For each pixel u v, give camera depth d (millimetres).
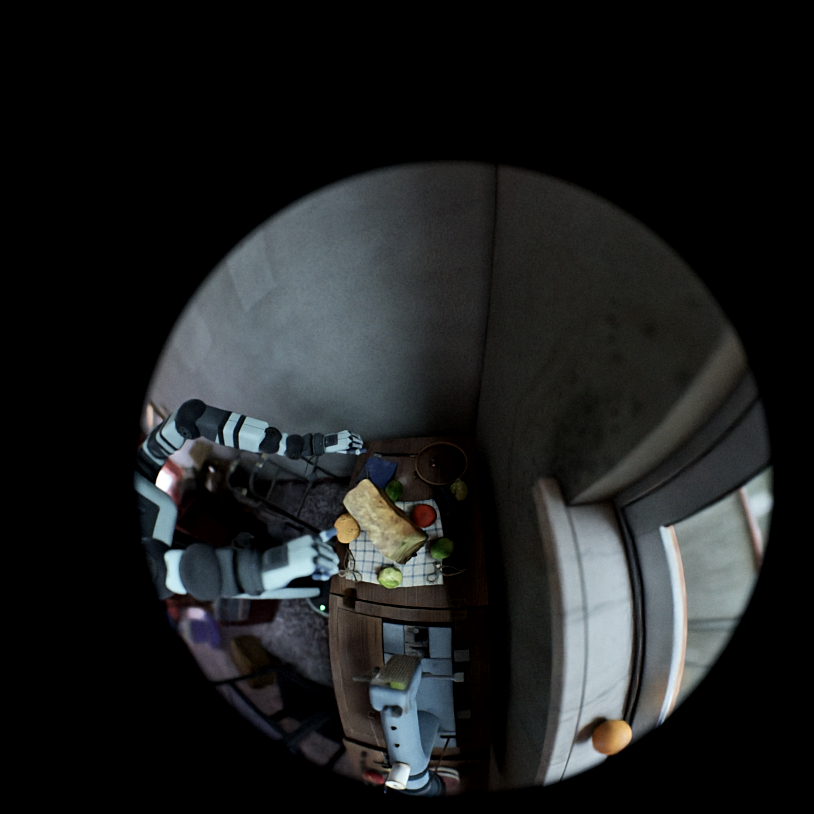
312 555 144
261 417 608
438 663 245
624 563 125
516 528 338
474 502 474
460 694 196
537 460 245
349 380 589
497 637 396
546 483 185
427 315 405
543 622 179
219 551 58
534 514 257
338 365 514
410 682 128
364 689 180
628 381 71
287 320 265
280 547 128
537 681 132
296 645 563
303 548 144
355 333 417
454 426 897
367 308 346
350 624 285
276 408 598
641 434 70
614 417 94
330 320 342
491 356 445
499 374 394
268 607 583
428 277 285
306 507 1230
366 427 856
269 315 205
